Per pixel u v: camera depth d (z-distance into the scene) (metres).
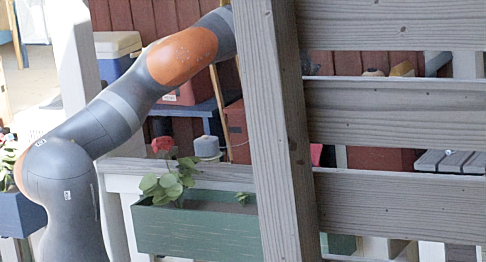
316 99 1.693
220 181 3.061
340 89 1.666
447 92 1.580
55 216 2.615
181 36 2.792
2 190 3.326
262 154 1.688
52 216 2.621
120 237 3.357
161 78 2.793
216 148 3.512
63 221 2.615
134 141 3.607
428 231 1.667
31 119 3.492
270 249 1.736
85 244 2.662
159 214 2.949
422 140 1.624
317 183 1.739
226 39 2.880
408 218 1.677
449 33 1.550
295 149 1.679
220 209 2.959
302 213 1.708
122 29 5.938
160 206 3.040
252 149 1.694
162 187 2.937
